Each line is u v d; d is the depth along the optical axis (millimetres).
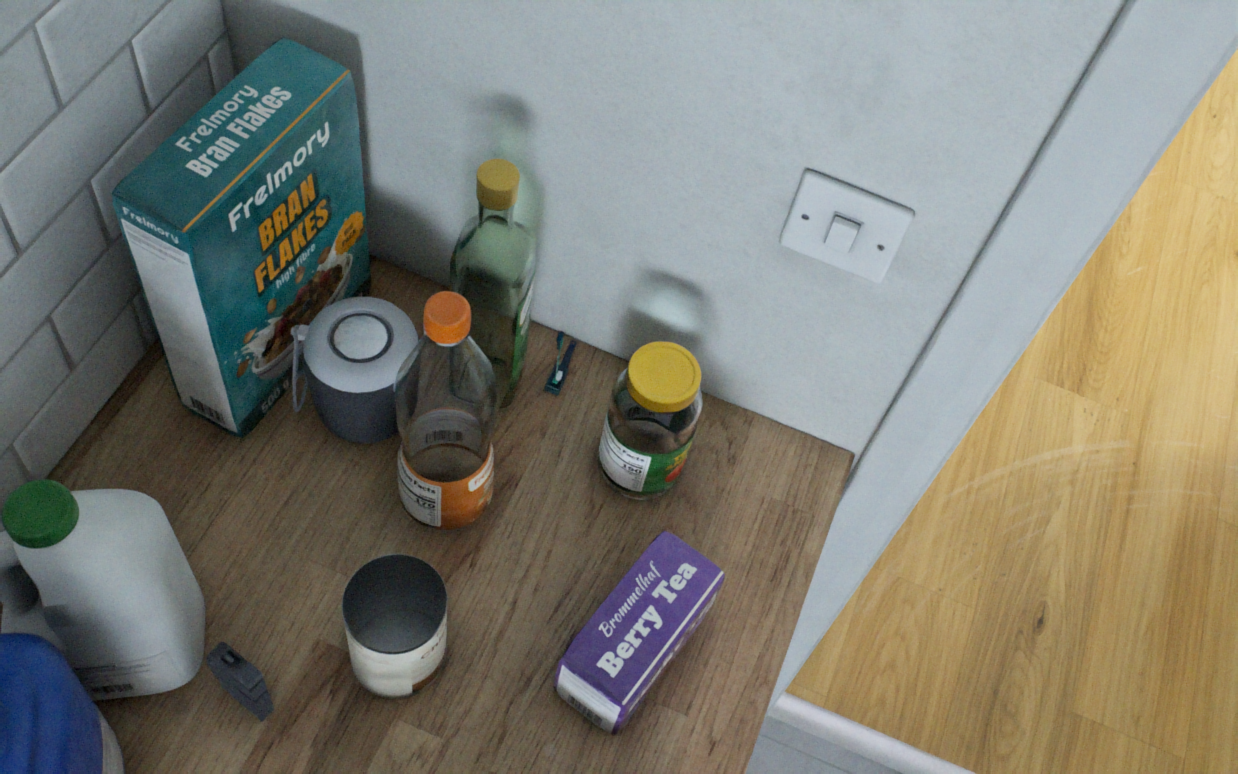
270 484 1064
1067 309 2516
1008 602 2132
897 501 1187
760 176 940
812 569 1103
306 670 983
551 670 1015
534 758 975
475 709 988
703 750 1000
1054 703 2045
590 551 1078
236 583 1012
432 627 1017
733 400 1183
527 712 993
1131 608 2165
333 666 988
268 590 1013
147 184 862
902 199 906
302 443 1089
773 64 852
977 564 2163
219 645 905
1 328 892
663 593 985
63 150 879
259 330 1008
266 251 955
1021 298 914
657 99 917
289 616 1004
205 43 1001
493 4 903
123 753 928
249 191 891
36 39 808
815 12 807
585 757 981
